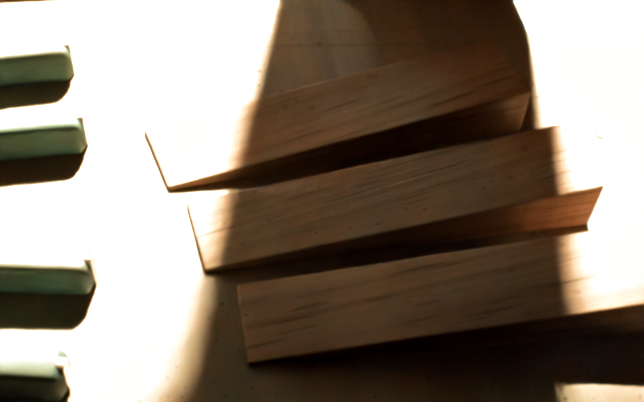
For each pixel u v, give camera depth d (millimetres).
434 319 412
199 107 505
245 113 489
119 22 543
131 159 482
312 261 447
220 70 522
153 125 496
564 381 412
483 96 477
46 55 497
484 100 475
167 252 448
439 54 496
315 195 456
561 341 424
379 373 412
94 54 527
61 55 499
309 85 516
